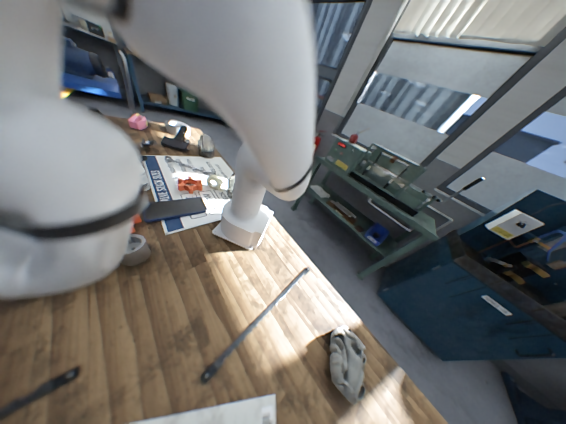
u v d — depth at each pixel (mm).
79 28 1971
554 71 873
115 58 2492
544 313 771
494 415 1026
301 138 123
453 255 1018
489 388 1154
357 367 262
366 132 1757
